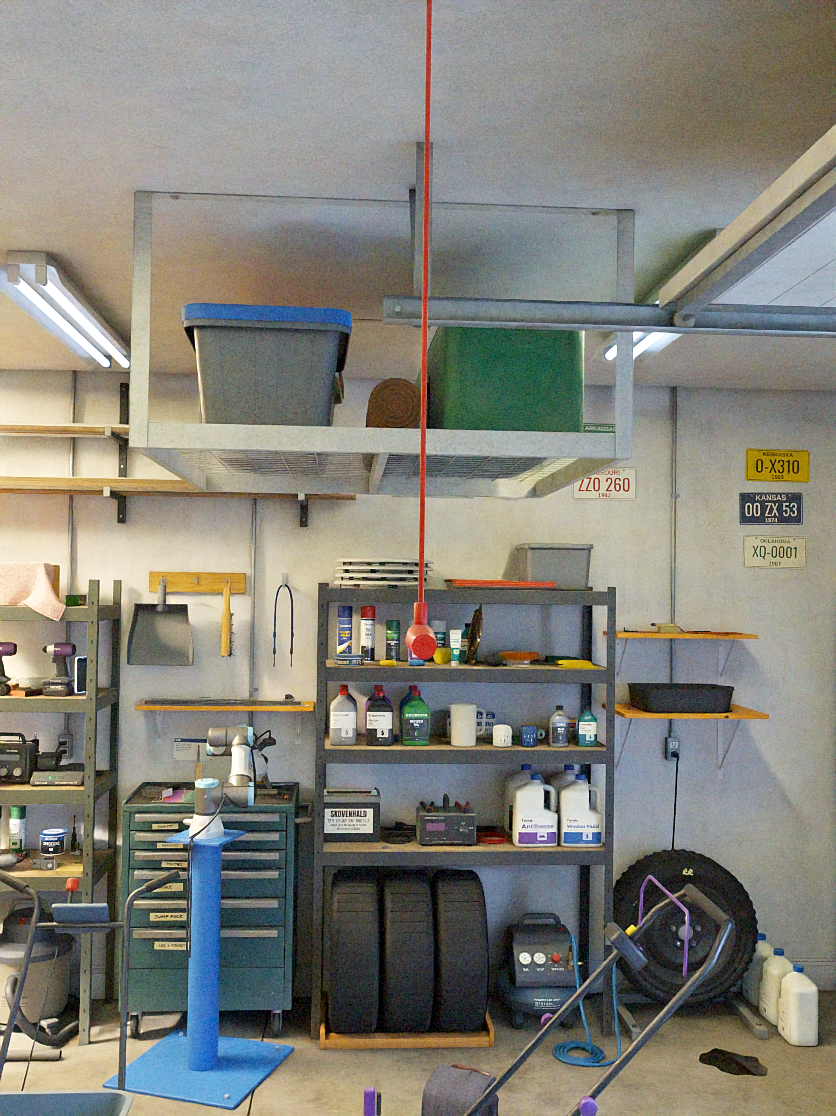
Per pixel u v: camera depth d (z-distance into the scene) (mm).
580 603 4453
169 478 4819
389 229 2830
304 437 2589
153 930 4284
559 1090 3936
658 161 2355
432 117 2150
